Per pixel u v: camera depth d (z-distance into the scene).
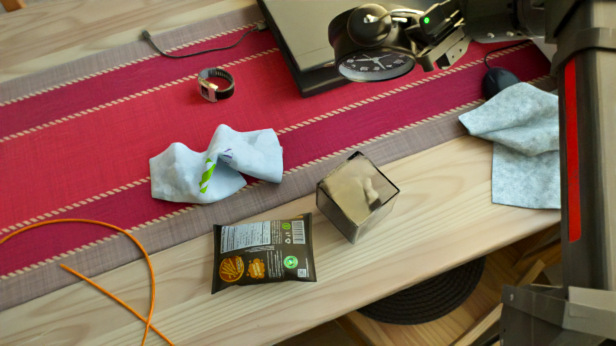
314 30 0.779
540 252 0.853
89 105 0.802
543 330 0.279
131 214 0.710
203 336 0.629
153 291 0.654
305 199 0.715
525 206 0.696
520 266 0.933
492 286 0.943
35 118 0.793
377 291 0.650
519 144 0.712
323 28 0.780
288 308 0.643
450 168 0.732
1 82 0.831
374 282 0.655
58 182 0.737
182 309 0.646
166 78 0.824
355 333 1.134
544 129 0.707
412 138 0.755
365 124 0.770
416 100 0.789
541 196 0.696
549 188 0.693
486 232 0.684
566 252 0.298
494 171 0.722
